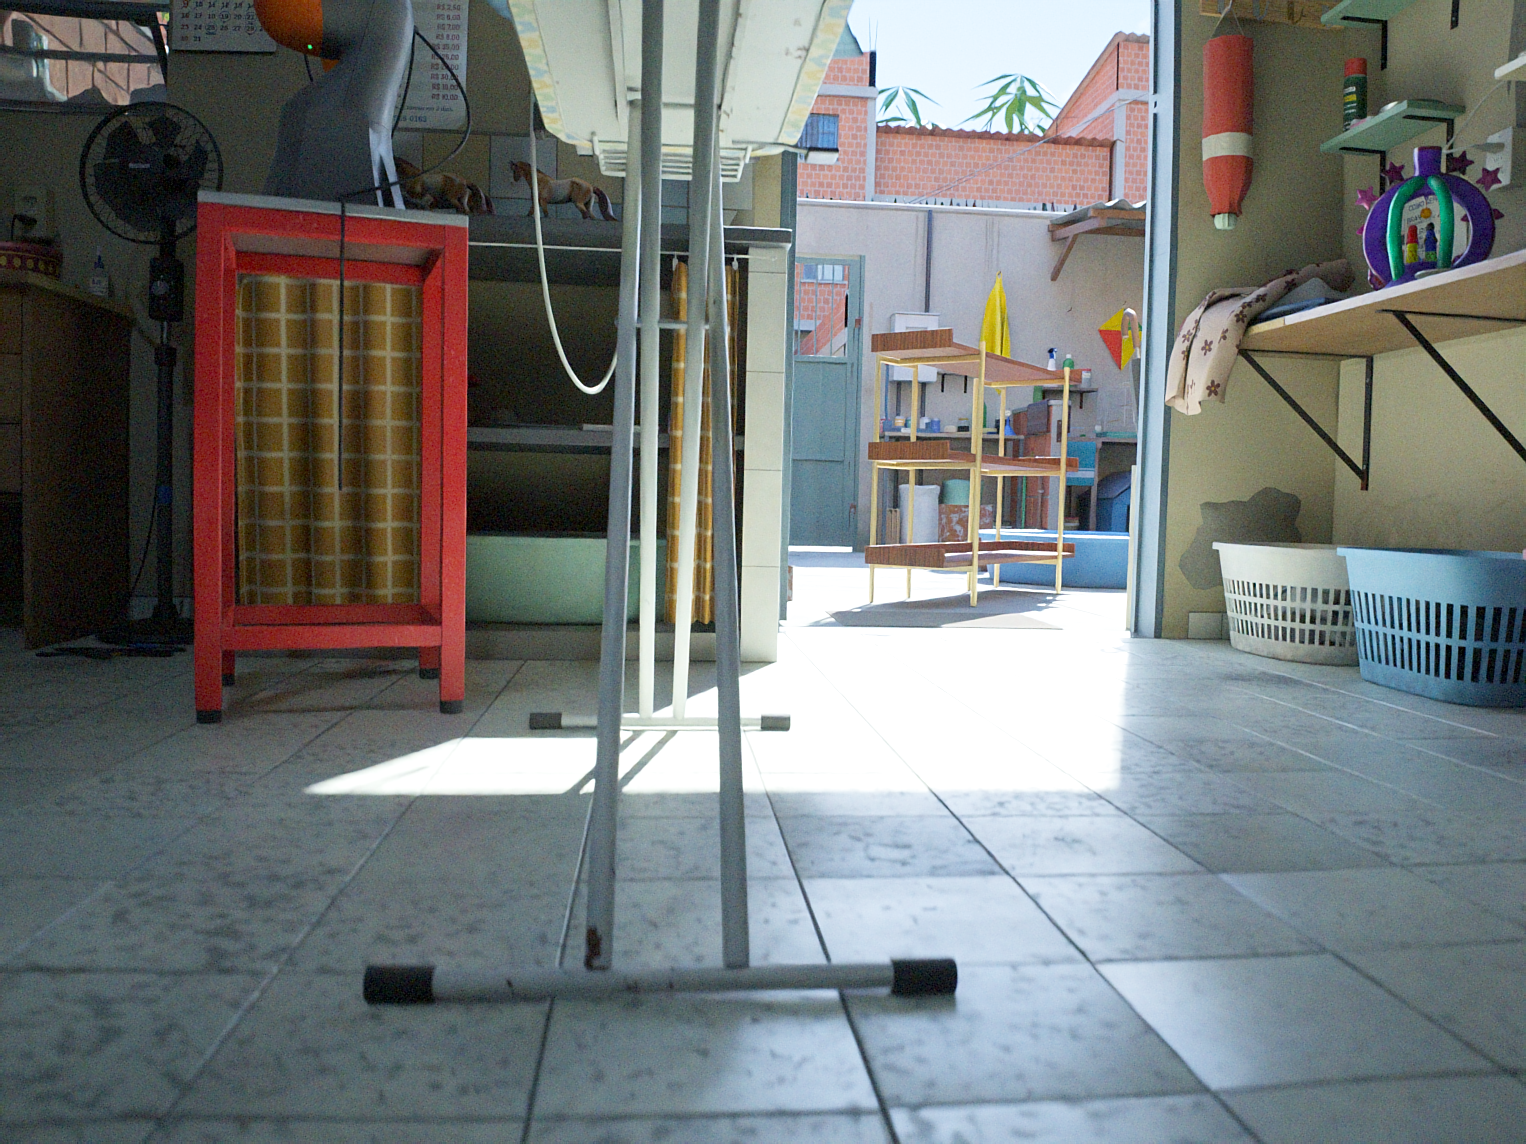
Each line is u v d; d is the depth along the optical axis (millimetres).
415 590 2302
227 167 2707
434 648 2064
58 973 774
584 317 2815
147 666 2131
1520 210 2342
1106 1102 647
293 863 1035
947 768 1470
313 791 1283
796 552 7556
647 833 1155
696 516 2323
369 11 1742
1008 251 7820
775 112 1517
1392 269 2193
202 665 1614
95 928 855
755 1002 774
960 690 2088
